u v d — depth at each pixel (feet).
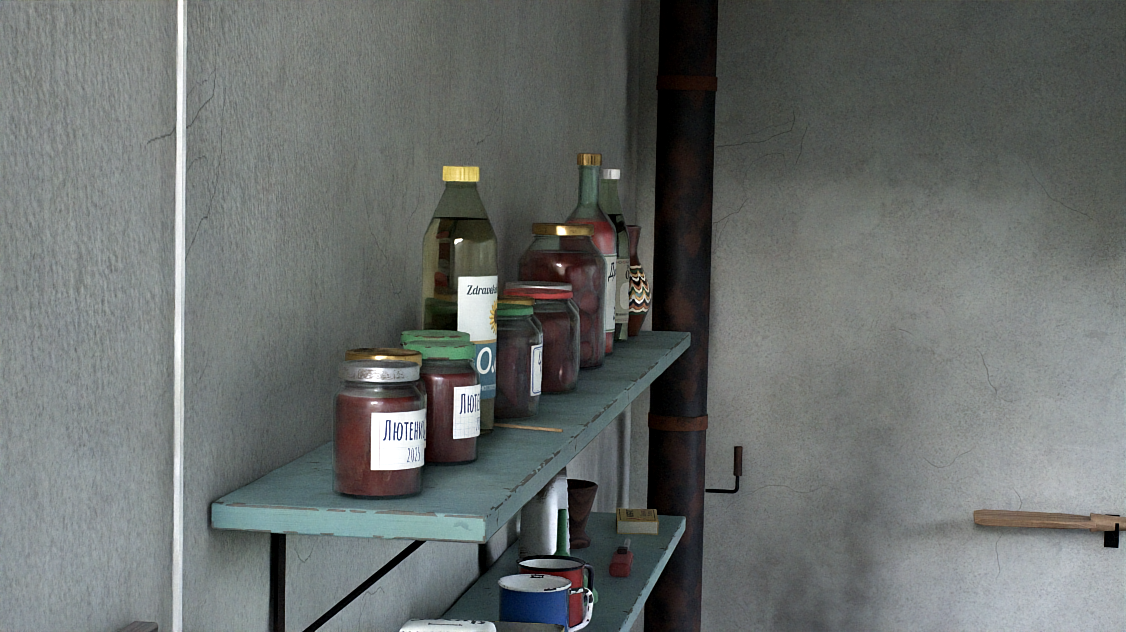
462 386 6.658
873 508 15.435
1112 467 15.164
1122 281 15.055
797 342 15.423
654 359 10.066
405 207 8.209
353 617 7.622
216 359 5.969
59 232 4.815
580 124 12.659
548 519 9.872
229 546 6.148
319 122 6.947
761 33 15.291
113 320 5.168
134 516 5.360
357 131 7.440
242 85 6.119
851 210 15.294
